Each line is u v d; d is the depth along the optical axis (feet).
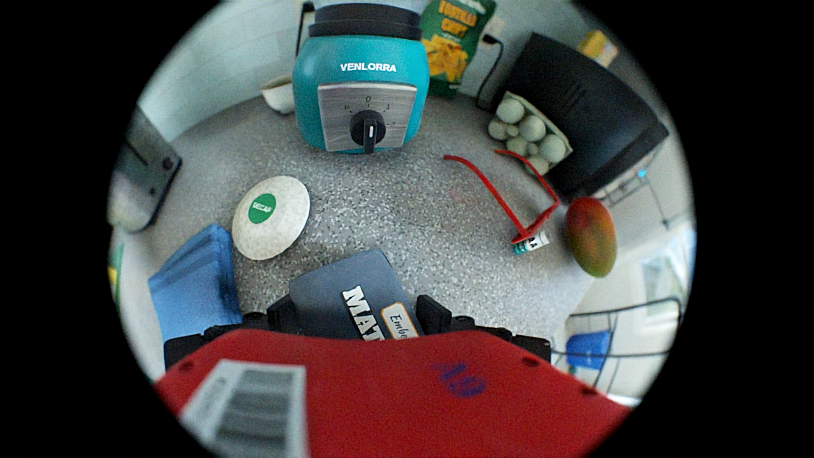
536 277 0.520
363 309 0.281
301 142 0.560
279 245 0.367
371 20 0.168
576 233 0.522
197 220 0.335
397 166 0.585
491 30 0.517
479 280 0.470
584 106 0.396
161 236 0.231
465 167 0.665
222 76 0.372
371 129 0.336
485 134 0.869
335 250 0.427
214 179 0.412
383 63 0.273
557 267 0.569
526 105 0.563
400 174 0.571
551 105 0.620
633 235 0.785
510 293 0.472
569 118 0.540
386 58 0.265
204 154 0.441
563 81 0.431
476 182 0.640
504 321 0.429
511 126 0.704
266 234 0.351
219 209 0.379
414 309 0.405
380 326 0.274
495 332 0.208
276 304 0.215
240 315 0.284
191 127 0.500
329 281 0.288
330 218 0.459
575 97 0.421
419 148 0.654
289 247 0.401
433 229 0.508
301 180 0.490
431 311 0.292
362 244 0.448
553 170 0.809
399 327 0.279
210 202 0.376
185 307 0.176
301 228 0.405
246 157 0.485
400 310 0.293
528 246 0.468
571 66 0.306
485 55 0.780
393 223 0.490
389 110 0.375
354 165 0.552
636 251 1.544
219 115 0.588
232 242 0.358
